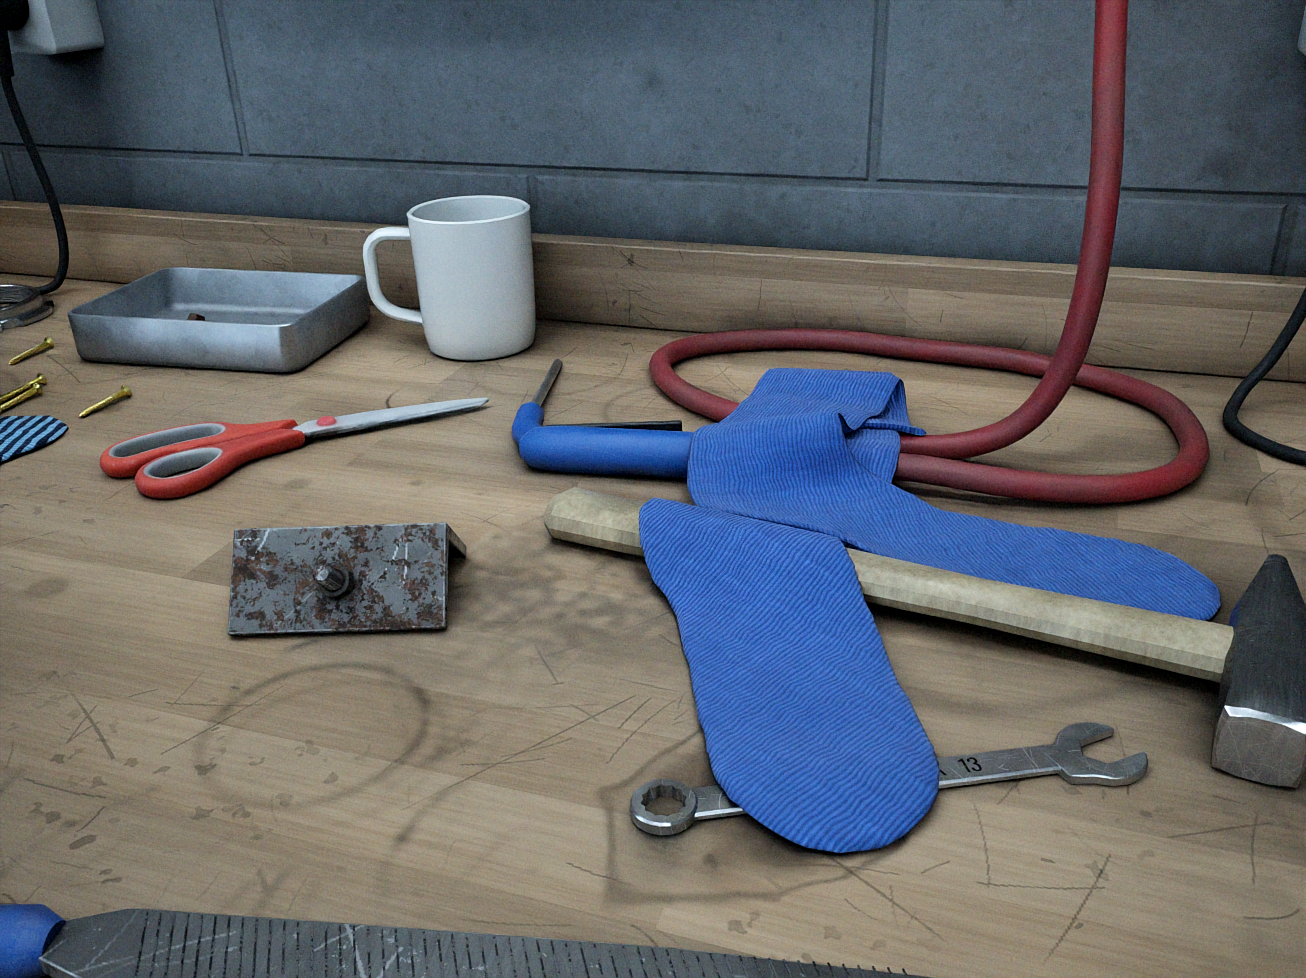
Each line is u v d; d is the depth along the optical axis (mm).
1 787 397
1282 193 689
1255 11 655
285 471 622
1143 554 507
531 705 429
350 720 425
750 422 574
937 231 765
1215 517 546
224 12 872
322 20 848
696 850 360
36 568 534
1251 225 702
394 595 477
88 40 903
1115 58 523
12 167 1004
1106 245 536
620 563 523
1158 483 556
